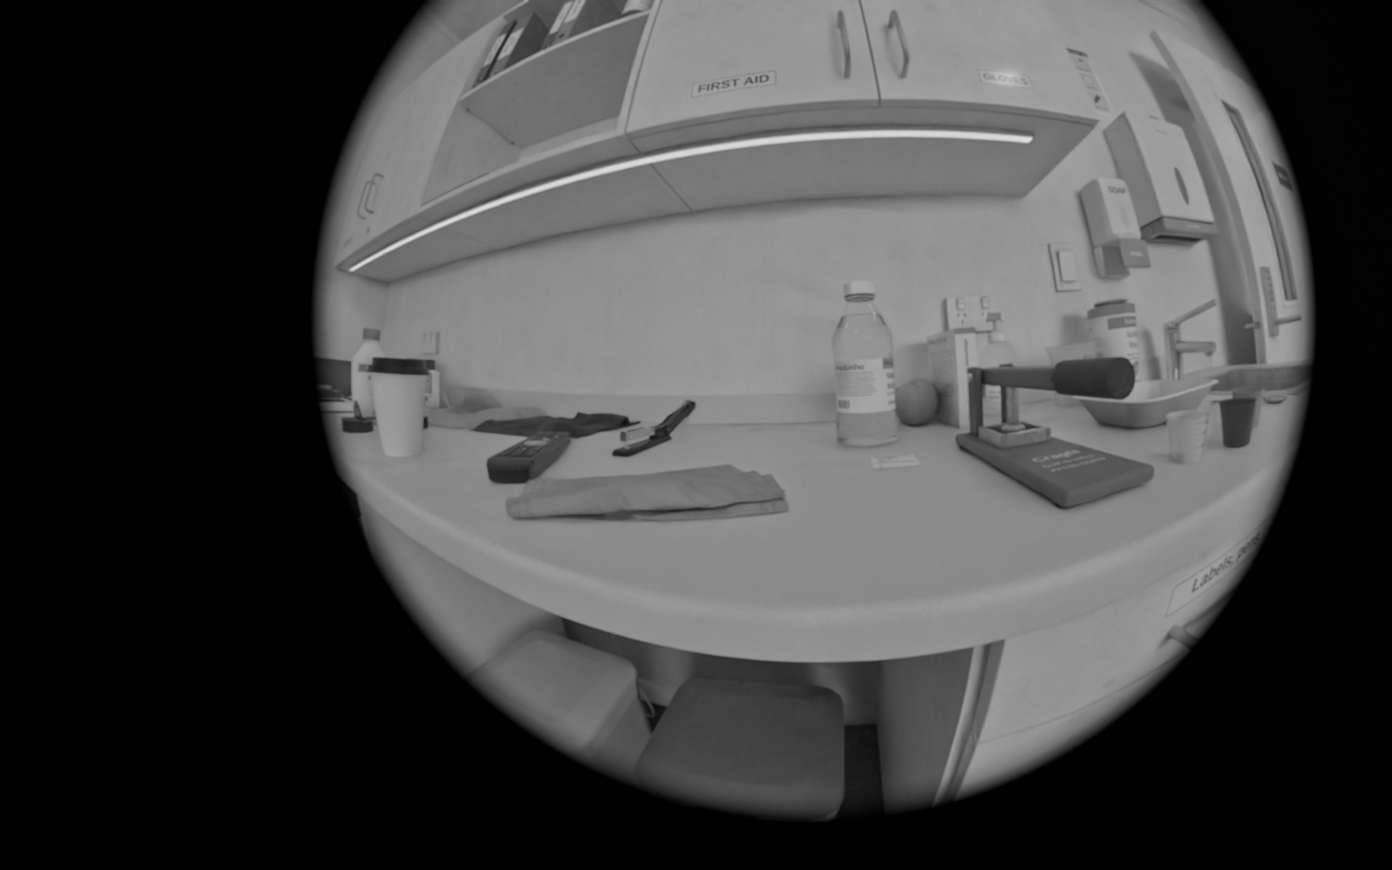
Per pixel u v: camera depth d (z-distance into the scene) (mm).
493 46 612
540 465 292
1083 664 120
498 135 755
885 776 345
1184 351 555
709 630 124
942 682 187
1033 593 117
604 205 706
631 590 132
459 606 355
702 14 514
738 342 752
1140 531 126
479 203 566
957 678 161
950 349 551
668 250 791
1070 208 747
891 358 485
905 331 734
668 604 128
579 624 672
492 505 192
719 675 638
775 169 648
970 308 708
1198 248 705
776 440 534
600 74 671
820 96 466
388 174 569
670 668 645
